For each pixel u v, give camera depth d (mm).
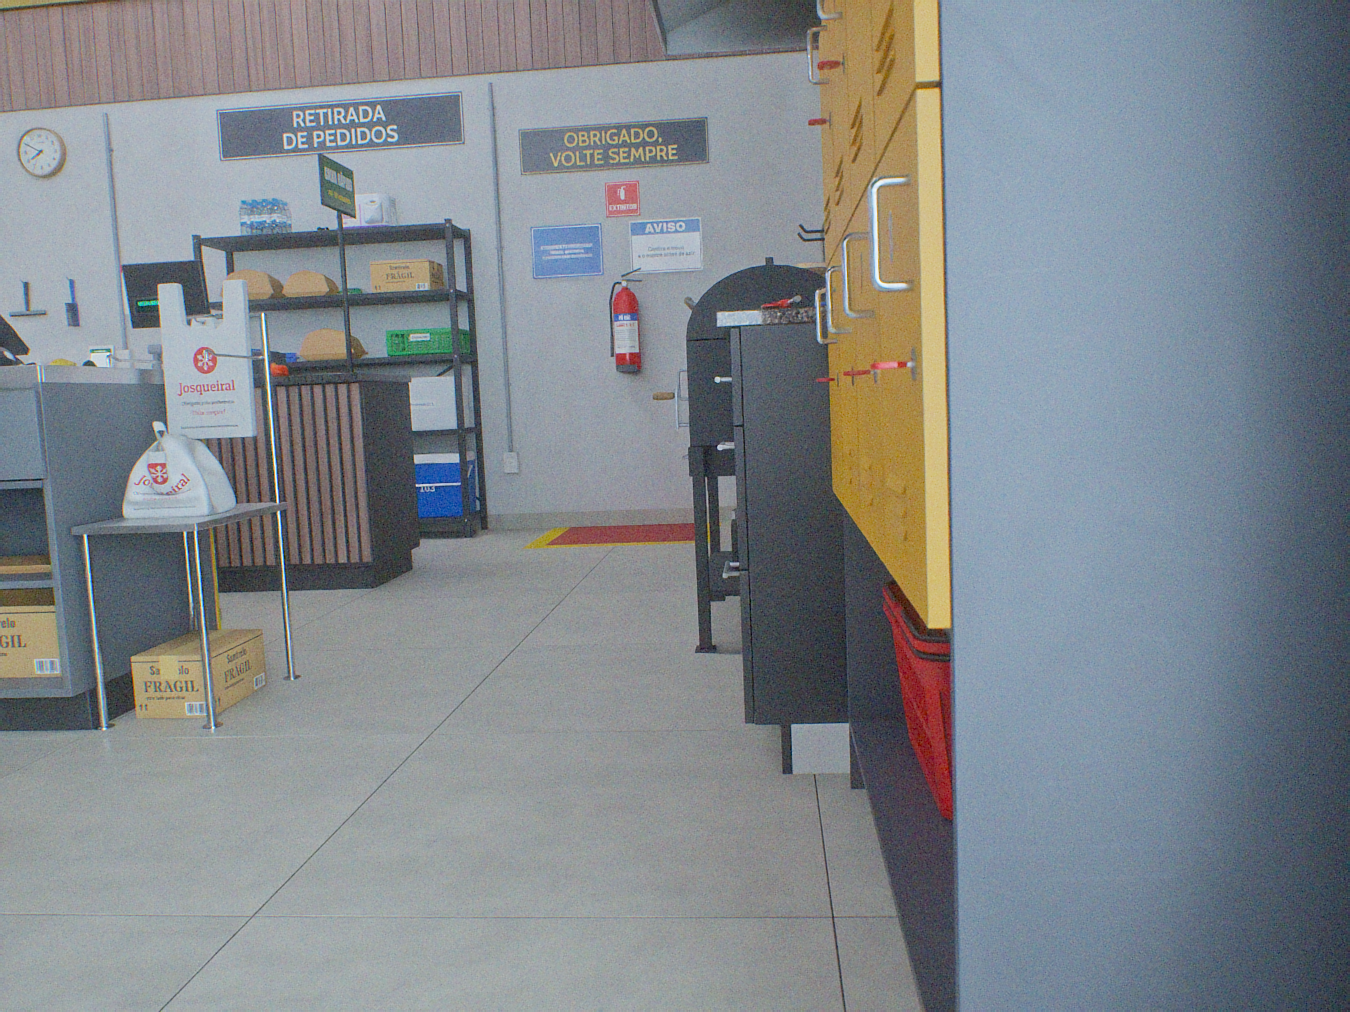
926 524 795
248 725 2563
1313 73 738
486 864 1729
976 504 787
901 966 1367
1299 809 790
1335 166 743
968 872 815
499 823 1897
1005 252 767
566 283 6238
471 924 1529
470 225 6251
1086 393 773
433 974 1397
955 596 795
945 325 786
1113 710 794
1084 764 800
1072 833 806
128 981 1407
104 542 2653
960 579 794
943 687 1435
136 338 6490
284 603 2974
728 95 6054
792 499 2027
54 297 6508
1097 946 813
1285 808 790
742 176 6093
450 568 4935
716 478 3835
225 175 6343
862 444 1303
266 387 2916
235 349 2851
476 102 6176
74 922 1580
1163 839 800
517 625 3597
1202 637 783
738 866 1682
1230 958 805
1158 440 772
